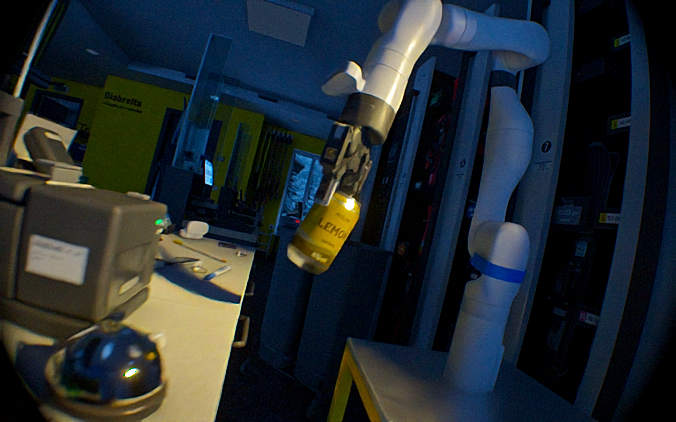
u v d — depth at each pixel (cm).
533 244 104.4
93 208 23.6
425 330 155.3
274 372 183.2
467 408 48.9
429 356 70.2
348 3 232.9
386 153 319.3
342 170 41.0
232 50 355.9
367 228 315.9
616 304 71.7
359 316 169.7
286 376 182.0
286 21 265.0
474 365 55.3
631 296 63.6
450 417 45.2
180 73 459.6
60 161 41.8
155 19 311.1
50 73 529.9
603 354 71.2
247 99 475.6
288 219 557.7
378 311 220.5
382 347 69.8
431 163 224.6
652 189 63.8
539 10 114.3
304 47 303.8
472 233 62.7
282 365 168.4
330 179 40.2
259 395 155.7
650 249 61.7
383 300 234.3
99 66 447.7
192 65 425.2
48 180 26.5
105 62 425.1
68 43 367.9
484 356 55.2
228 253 84.3
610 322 72.0
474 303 57.5
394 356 66.0
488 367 55.3
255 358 194.7
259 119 538.0
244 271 68.0
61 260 23.0
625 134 91.7
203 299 44.3
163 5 281.2
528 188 112.4
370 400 49.6
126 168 491.9
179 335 31.6
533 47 56.0
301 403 157.7
